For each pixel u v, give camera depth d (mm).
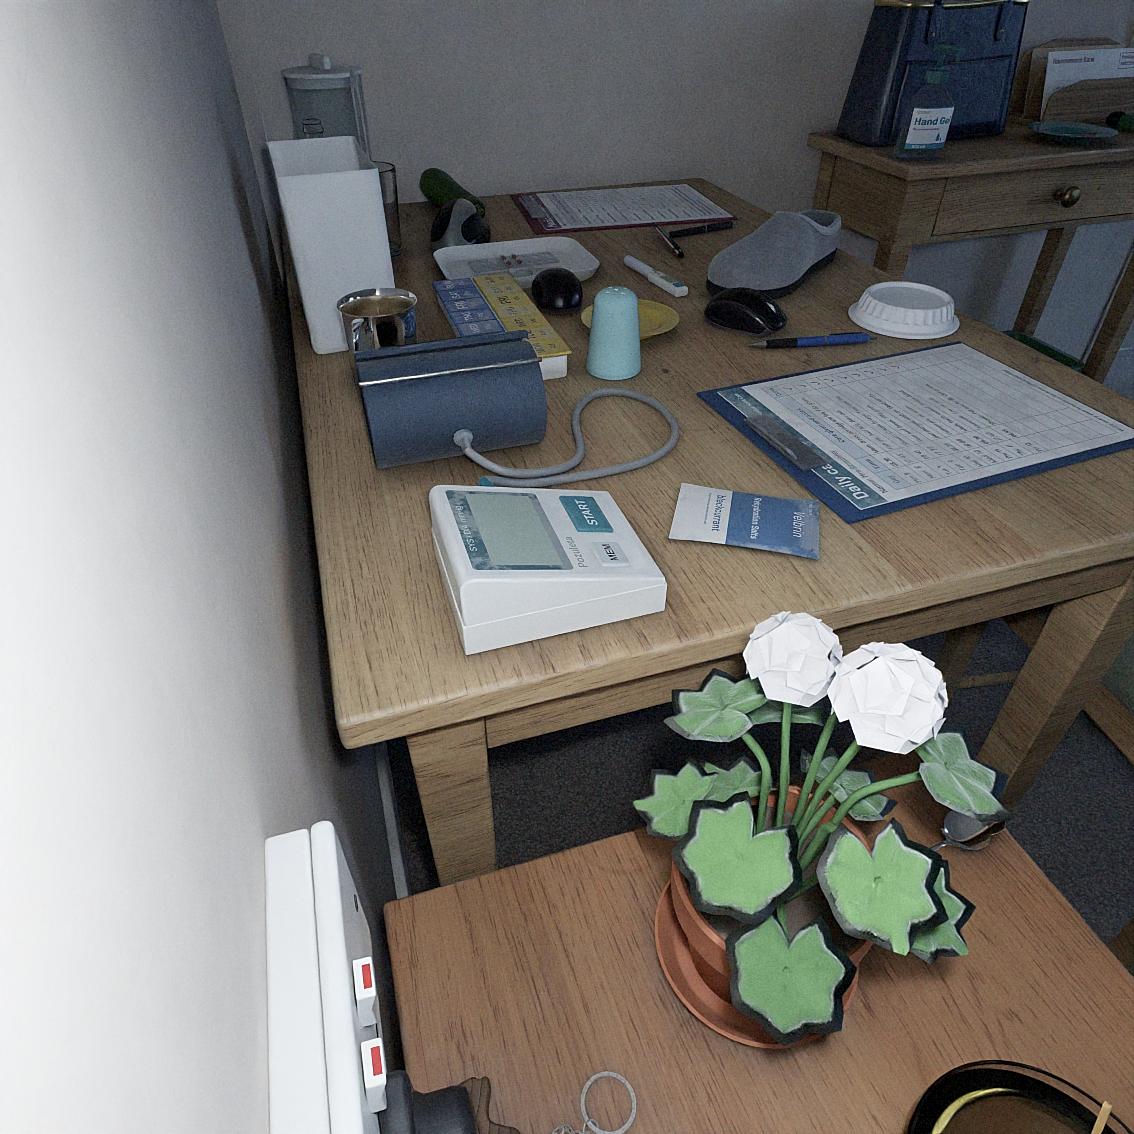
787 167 1472
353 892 305
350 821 606
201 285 406
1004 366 767
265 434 568
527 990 449
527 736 547
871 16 1281
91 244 218
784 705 349
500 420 610
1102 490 602
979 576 529
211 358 390
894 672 272
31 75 195
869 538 555
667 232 1113
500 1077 415
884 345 819
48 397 162
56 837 127
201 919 192
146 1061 144
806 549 540
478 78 1227
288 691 419
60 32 231
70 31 243
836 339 815
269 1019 234
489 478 562
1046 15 1446
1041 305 1770
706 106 1359
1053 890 495
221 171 646
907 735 269
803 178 1495
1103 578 657
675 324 830
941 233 1320
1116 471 623
